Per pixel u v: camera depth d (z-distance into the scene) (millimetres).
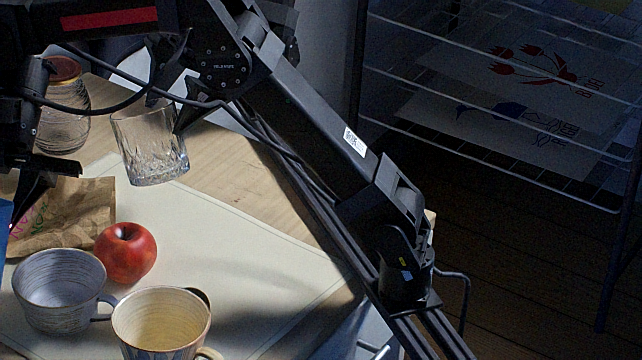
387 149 3109
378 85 2979
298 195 1754
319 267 1640
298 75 1460
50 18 1439
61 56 1782
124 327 1439
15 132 1475
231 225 1699
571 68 2796
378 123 2812
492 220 3058
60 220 1665
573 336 2750
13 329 1518
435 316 1555
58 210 1700
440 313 1554
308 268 1638
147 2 1402
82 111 1499
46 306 1475
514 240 3002
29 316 1509
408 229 1483
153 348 1481
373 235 1486
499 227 3038
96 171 1777
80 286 1568
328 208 1708
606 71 2794
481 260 2936
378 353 1645
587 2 2519
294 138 1456
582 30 3037
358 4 2701
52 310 1476
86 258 1554
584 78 2766
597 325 2751
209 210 1722
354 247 1645
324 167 1468
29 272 1544
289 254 1658
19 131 1481
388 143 3063
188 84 1585
